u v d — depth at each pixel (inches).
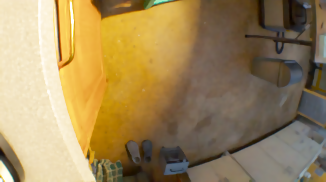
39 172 6.26
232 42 47.87
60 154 6.38
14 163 4.90
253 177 47.02
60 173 6.72
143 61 41.59
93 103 19.37
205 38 44.60
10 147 5.05
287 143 61.30
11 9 3.48
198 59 46.22
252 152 61.46
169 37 41.43
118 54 38.95
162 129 50.79
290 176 40.88
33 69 4.82
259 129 70.30
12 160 4.81
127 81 42.08
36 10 4.07
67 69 10.98
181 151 54.02
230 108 57.29
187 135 55.02
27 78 4.81
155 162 55.24
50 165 6.37
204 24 43.00
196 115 53.07
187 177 54.45
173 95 47.73
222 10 43.04
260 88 59.73
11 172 4.59
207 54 46.56
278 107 70.61
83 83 16.09
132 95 43.84
